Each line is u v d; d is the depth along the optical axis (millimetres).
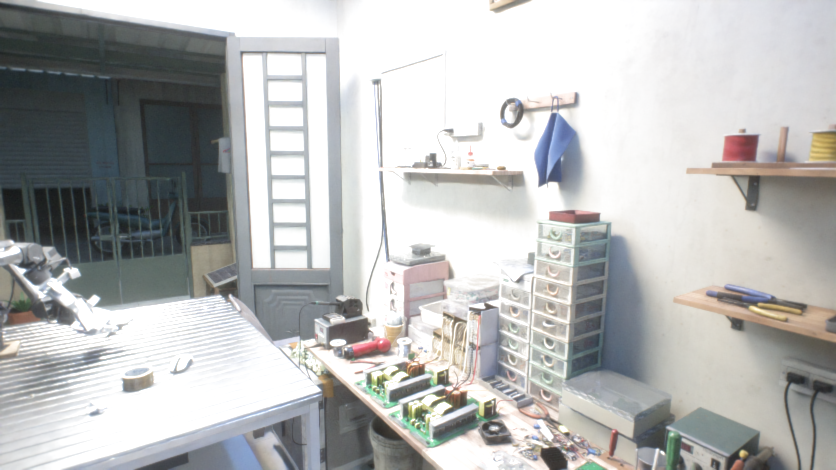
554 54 1684
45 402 1411
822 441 1125
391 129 2662
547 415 1485
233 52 2716
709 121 1276
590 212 1538
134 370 1548
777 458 1207
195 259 5207
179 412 1363
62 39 4325
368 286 3040
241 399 1442
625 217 1506
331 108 2772
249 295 2951
